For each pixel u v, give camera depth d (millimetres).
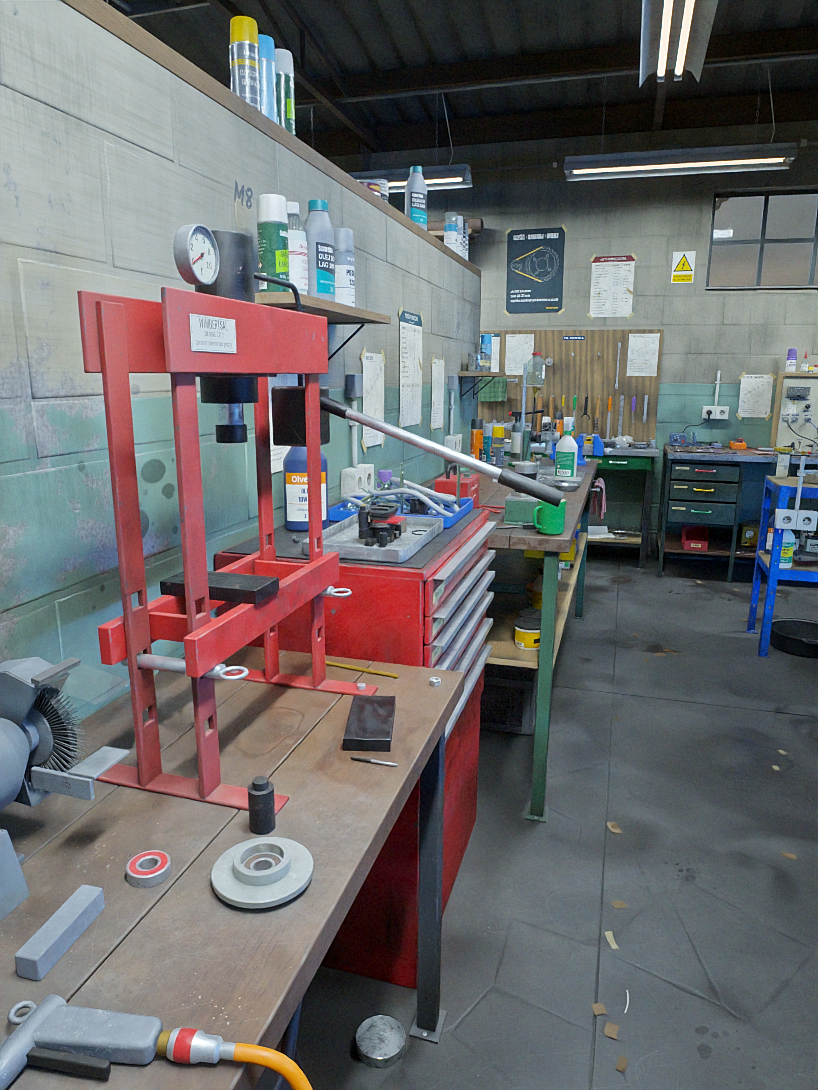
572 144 5052
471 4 4029
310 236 1649
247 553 1486
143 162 1197
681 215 4960
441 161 5327
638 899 1887
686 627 3961
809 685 3212
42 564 1053
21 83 945
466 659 1732
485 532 1830
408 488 1823
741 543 4973
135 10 3415
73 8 1021
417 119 5349
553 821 2224
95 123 1083
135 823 883
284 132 1659
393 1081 1388
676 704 3025
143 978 653
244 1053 564
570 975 1643
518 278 5358
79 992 636
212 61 4722
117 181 1141
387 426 1189
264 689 1267
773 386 5037
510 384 5535
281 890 747
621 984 1617
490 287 5433
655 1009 1550
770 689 3171
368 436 2353
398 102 5119
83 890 730
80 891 728
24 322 988
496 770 2514
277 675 1312
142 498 1266
